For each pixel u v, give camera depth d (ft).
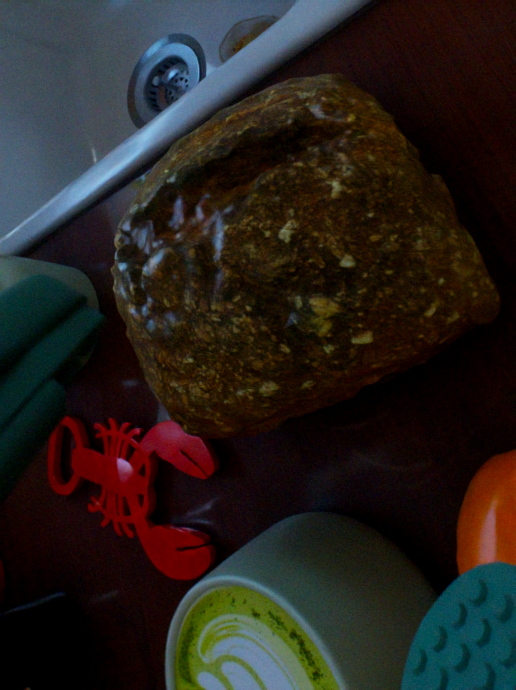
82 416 1.226
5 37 2.411
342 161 0.663
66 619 1.100
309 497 0.855
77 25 2.606
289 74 1.018
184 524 0.999
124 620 1.051
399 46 0.886
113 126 2.369
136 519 1.033
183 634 0.690
